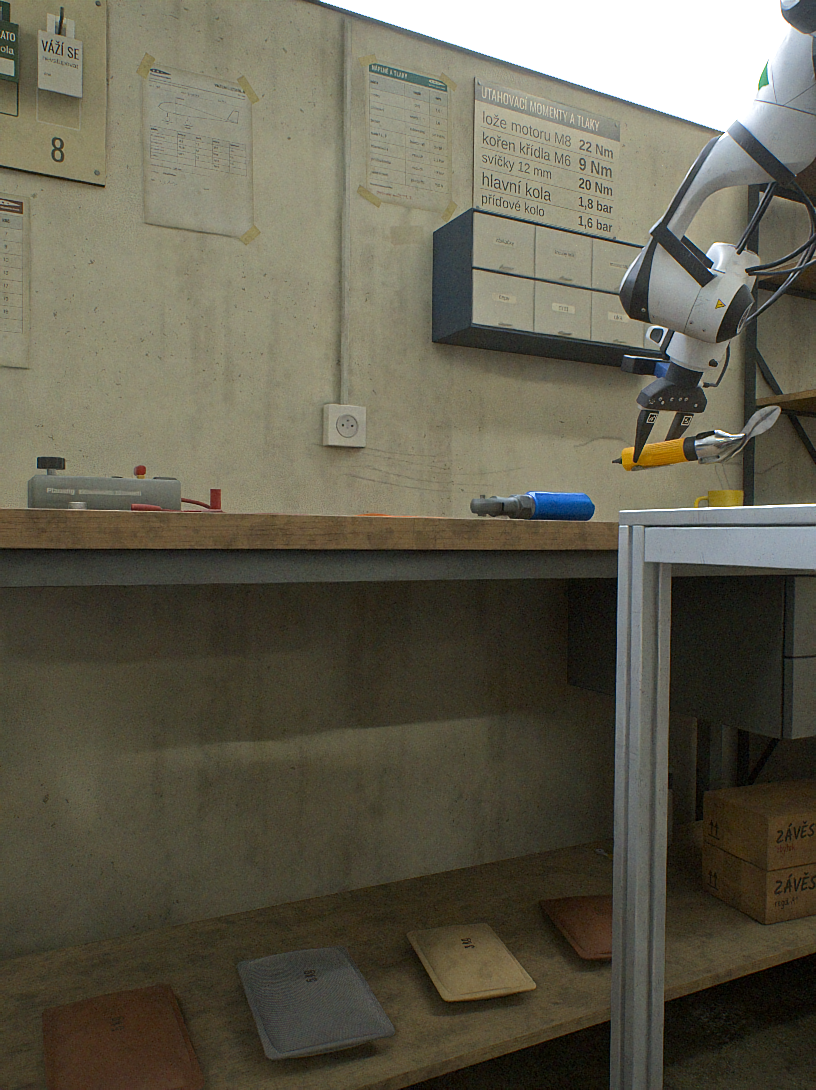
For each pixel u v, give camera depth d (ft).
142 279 5.104
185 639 5.268
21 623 4.835
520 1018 4.043
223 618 5.376
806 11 3.080
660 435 7.055
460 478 6.166
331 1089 3.510
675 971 4.499
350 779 5.809
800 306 7.819
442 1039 3.867
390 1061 3.701
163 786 5.224
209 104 5.262
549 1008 4.132
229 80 5.323
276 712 5.553
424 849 6.091
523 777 6.481
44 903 4.922
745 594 4.796
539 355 6.425
